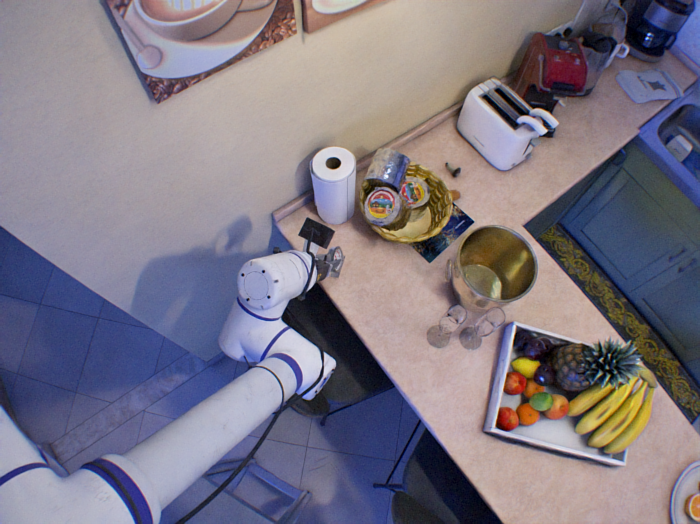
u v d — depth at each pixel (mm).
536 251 1310
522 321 1223
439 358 1184
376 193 1182
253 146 1026
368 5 852
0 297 2186
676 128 1764
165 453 506
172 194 976
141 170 857
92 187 803
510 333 1149
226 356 2078
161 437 529
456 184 1403
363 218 1353
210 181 1028
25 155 646
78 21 540
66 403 1969
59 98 615
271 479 1735
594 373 965
